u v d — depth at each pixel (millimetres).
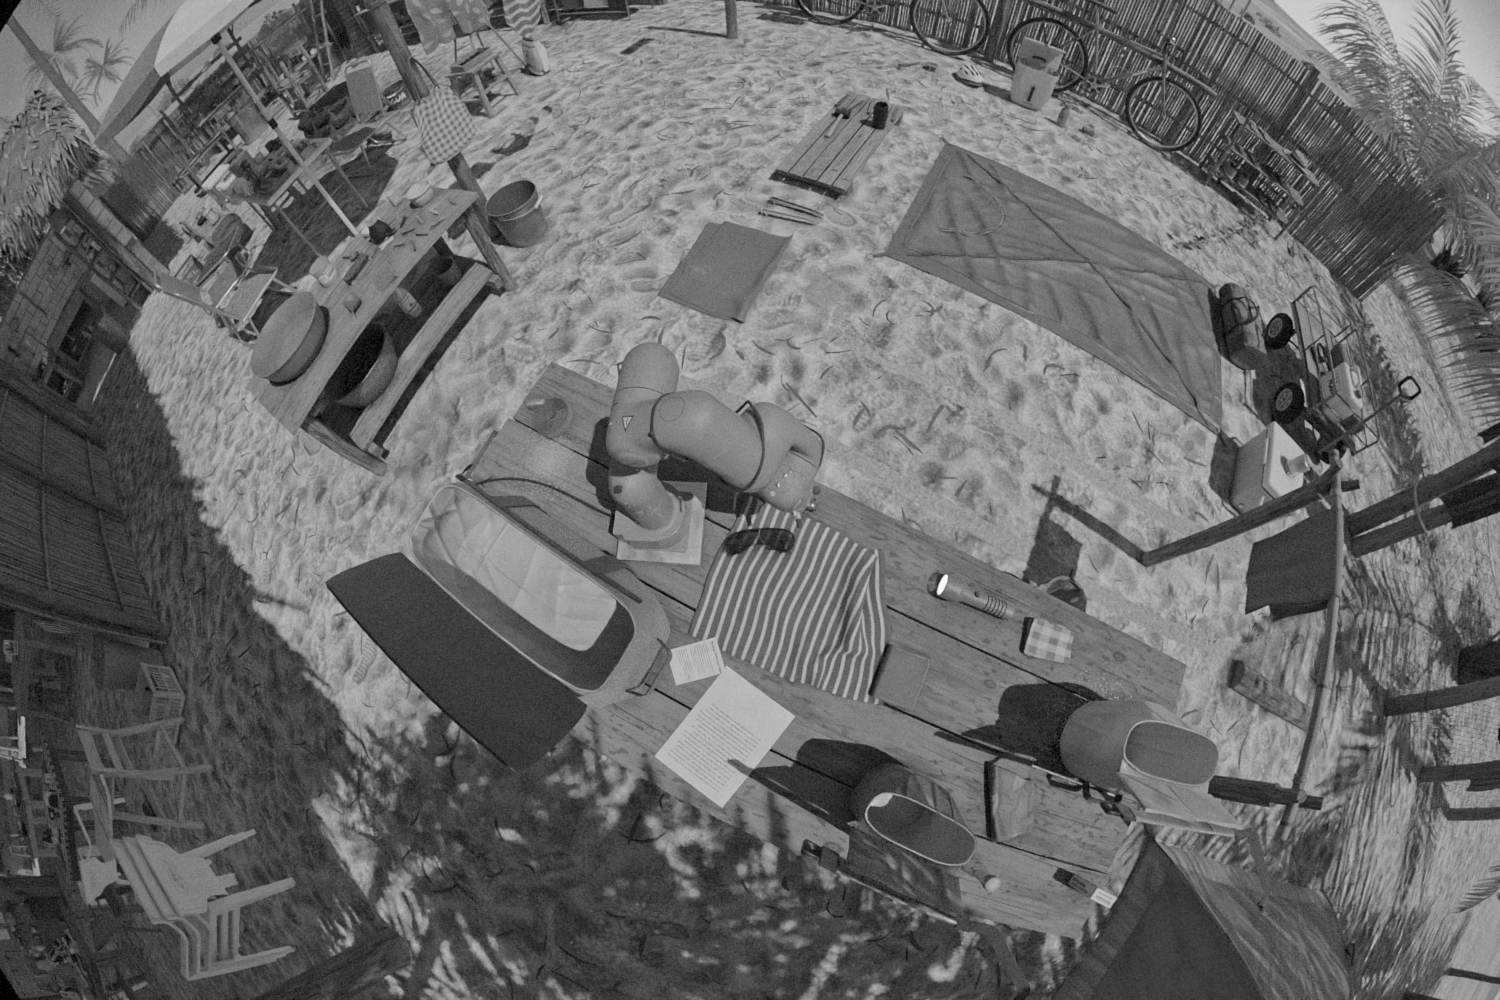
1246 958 740
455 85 2603
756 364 2066
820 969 1337
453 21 2311
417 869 1427
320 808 1470
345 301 1457
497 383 2071
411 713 1636
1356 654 1528
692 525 1056
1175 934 1031
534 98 2920
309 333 1360
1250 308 1979
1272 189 2422
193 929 595
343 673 1676
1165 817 539
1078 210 2366
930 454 1931
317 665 1679
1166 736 782
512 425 1153
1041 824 851
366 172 2815
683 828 1528
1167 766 742
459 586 987
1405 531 1294
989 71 2994
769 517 1070
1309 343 1778
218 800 1396
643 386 620
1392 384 2124
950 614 1002
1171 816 546
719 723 945
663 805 1554
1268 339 2101
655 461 639
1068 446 1930
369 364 1814
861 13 3210
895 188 2416
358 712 1625
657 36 3195
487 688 669
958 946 1338
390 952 1161
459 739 1613
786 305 2154
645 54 3065
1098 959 1198
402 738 1602
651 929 1400
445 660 670
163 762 1401
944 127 2643
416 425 2023
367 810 1490
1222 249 2405
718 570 1038
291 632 1722
